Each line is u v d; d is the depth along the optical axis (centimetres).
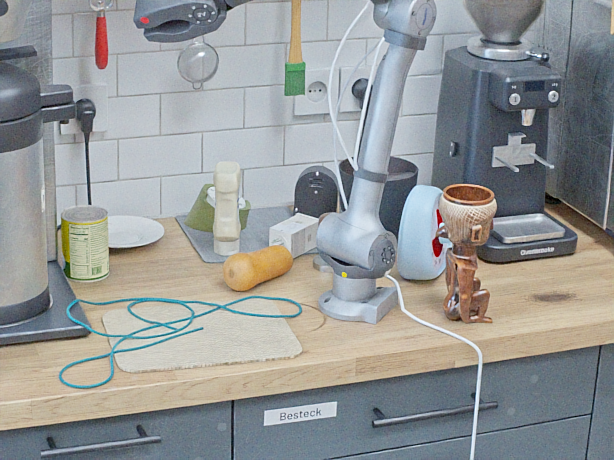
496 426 218.8
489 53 234.9
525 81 228.9
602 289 225.3
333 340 205.4
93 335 204.4
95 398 188.4
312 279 226.0
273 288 222.3
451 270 211.2
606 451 228.9
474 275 207.8
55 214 221.1
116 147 242.5
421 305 217.8
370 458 212.5
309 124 253.6
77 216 221.3
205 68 243.1
